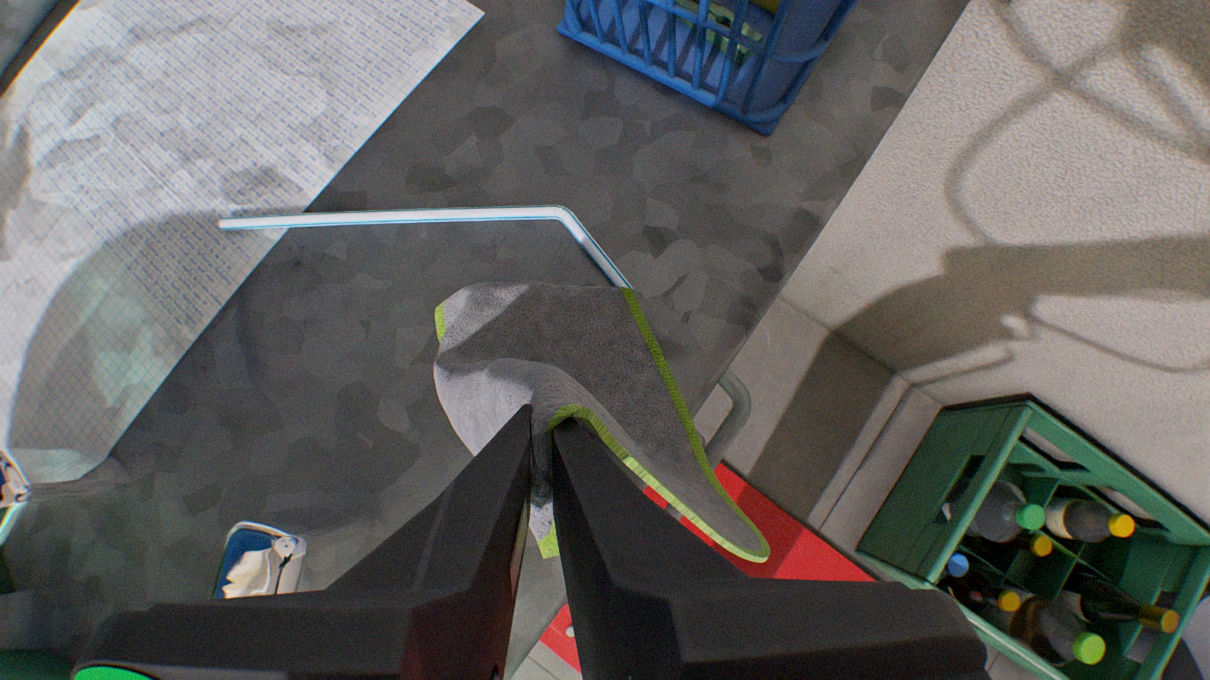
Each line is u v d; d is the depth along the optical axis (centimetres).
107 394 26.6
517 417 11.6
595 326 25.4
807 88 27.7
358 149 28.3
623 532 8.0
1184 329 50.8
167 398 26.5
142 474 25.8
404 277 26.9
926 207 63.0
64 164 29.5
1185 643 92.6
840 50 28.0
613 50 27.8
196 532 25.1
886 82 27.6
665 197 27.0
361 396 26.0
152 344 27.0
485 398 17.4
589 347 25.4
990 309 71.4
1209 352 50.5
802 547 104.4
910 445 108.1
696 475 24.1
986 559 100.0
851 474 107.7
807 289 102.8
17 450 21.0
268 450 25.7
